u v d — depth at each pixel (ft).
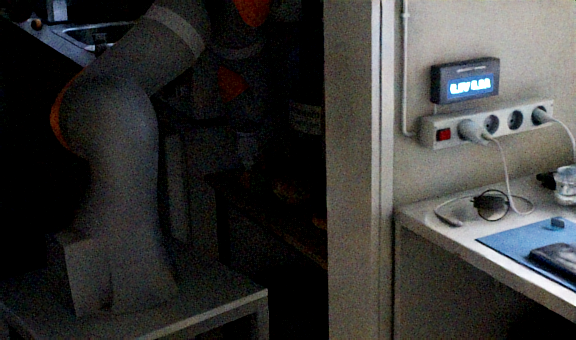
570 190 5.135
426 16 4.987
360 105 5.056
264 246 9.043
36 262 12.129
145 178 5.426
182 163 8.372
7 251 12.510
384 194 5.152
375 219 5.190
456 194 5.418
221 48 6.347
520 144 5.625
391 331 5.529
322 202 7.083
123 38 5.592
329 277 5.791
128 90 5.324
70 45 11.634
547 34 5.476
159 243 5.711
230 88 6.812
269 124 8.672
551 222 4.874
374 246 5.244
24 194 14.825
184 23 5.554
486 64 5.168
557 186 5.192
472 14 5.144
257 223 7.357
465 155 5.422
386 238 5.252
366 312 5.431
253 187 7.310
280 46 8.640
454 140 5.167
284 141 8.810
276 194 7.139
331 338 5.926
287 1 8.544
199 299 5.705
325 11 5.216
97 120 5.202
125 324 5.411
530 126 5.437
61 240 5.443
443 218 5.051
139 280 5.568
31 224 13.483
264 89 6.664
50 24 13.261
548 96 5.629
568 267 4.284
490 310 5.779
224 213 8.084
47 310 5.614
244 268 8.998
